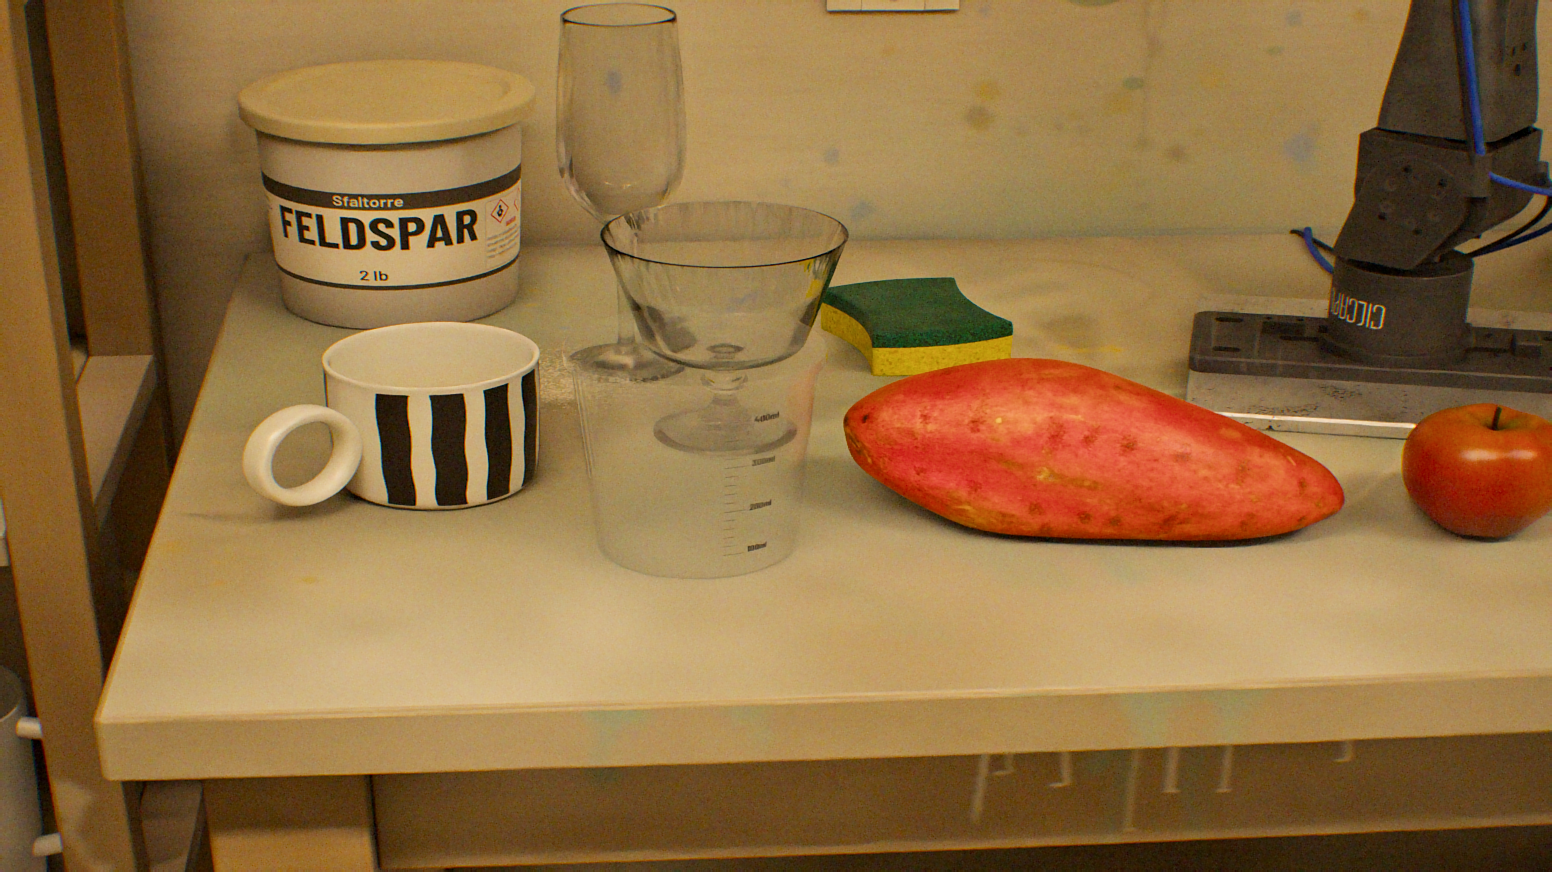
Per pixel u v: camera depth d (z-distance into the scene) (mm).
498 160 1328
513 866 1724
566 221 1491
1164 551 1090
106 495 1292
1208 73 1474
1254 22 1461
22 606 1244
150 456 1498
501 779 1032
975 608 1037
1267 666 989
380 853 1046
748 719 967
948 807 1056
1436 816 1079
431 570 1069
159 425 1488
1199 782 1060
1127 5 1450
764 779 1042
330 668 984
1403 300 1239
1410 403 1232
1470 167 1180
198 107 1438
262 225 1477
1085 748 986
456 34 1429
